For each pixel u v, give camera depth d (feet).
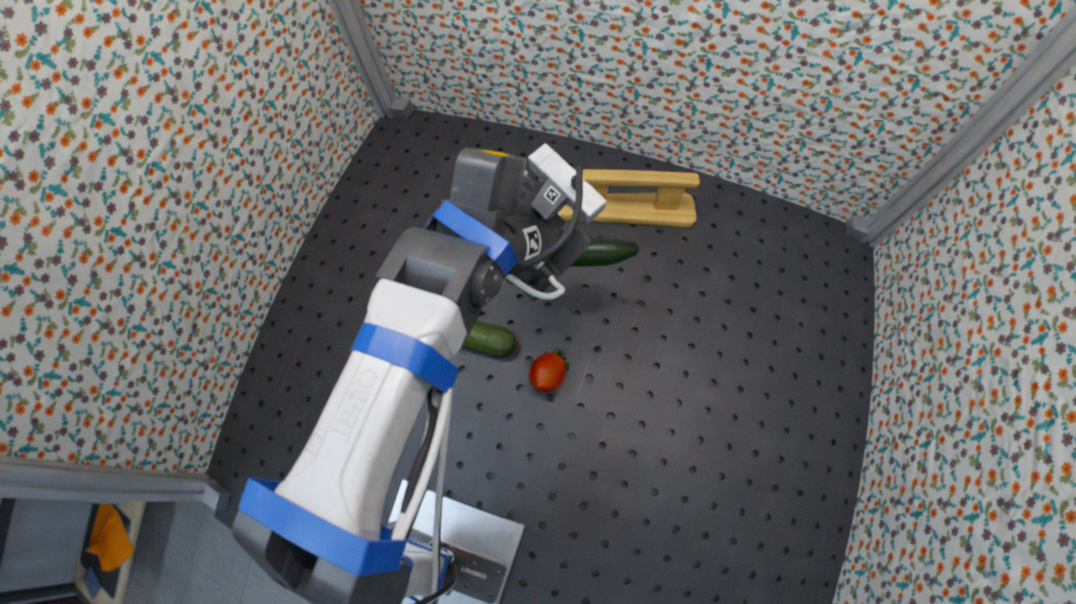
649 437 2.165
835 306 2.410
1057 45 0.874
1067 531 0.692
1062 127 0.973
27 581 2.335
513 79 2.508
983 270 1.446
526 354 2.336
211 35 1.389
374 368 0.837
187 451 1.882
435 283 0.979
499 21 2.098
